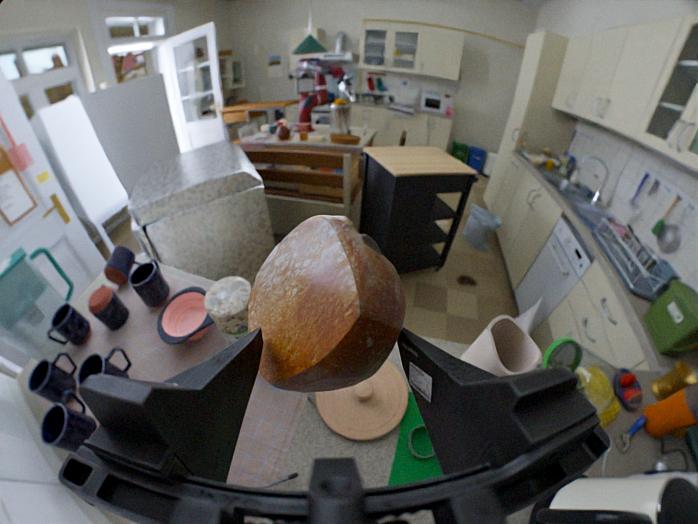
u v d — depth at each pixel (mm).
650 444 234
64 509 113
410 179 1191
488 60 2499
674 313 369
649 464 205
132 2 1121
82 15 768
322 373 94
